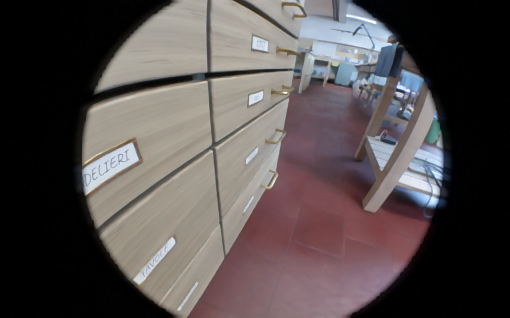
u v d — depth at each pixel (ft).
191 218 0.657
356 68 18.031
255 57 0.760
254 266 1.564
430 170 2.143
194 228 0.700
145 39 0.282
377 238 1.923
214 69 0.523
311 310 1.241
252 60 0.742
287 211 2.214
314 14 16.621
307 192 2.574
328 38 17.581
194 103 0.490
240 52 0.629
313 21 17.202
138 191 0.387
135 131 0.338
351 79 18.867
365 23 15.020
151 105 0.357
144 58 0.300
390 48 1.804
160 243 0.510
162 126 0.406
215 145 0.704
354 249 1.789
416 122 1.528
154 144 0.398
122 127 0.307
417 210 2.374
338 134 4.869
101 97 0.750
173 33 0.339
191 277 0.789
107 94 0.706
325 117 6.267
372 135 3.230
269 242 1.808
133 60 0.279
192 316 1.100
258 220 2.047
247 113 0.872
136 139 0.346
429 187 1.893
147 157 0.389
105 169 0.291
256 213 2.136
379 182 2.093
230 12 0.487
